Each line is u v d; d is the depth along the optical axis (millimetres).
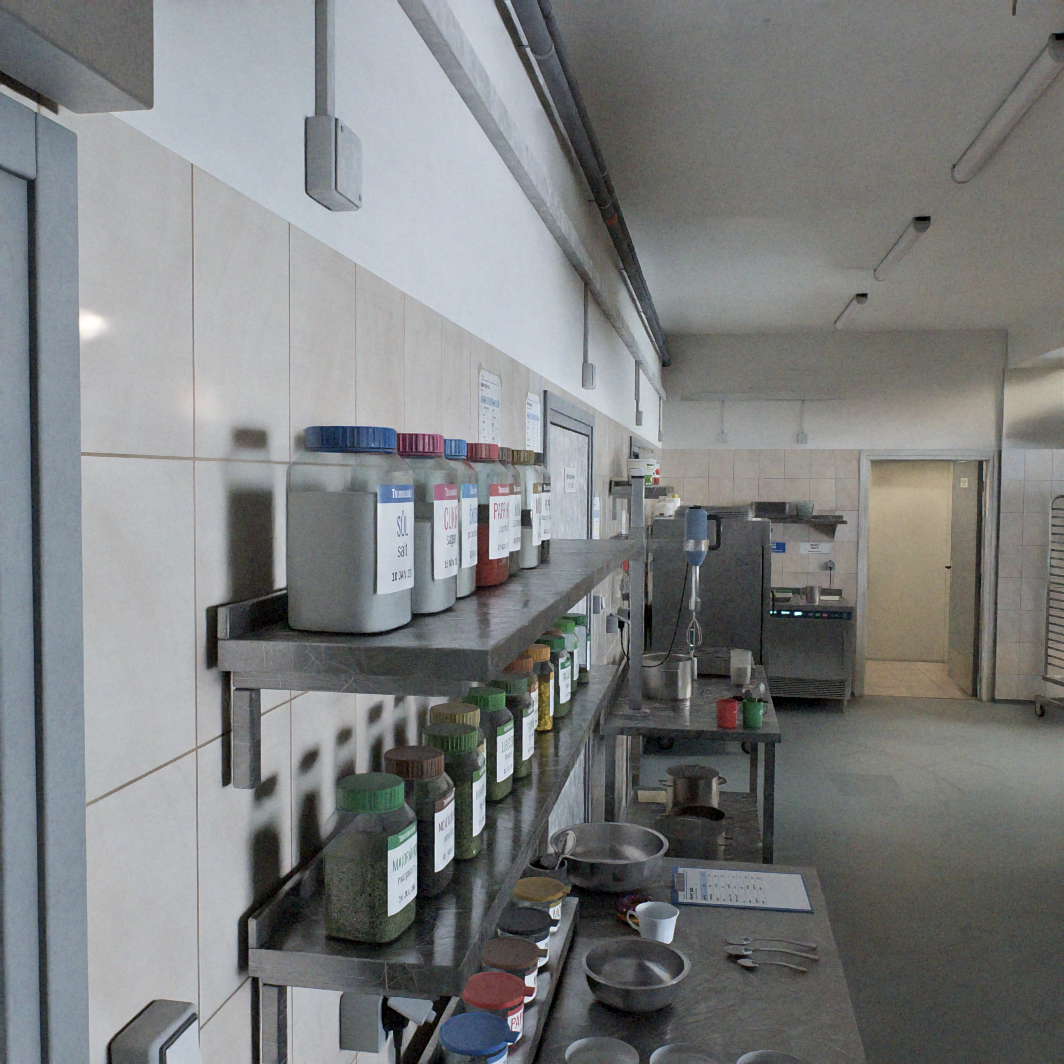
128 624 831
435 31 1606
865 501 8778
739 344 8911
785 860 5016
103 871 801
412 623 1071
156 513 870
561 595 1346
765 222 5069
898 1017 3548
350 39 1319
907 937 4174
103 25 657
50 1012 721
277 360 1105
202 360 944
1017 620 8564
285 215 1129
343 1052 1339
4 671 680
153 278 860
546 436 2819
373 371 1416
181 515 911
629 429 5650
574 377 3455
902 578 10576
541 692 1917
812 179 4340
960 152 3968
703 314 7890
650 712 4299
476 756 1500
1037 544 8510
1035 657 8552
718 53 3067
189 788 932
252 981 1068
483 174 2075
